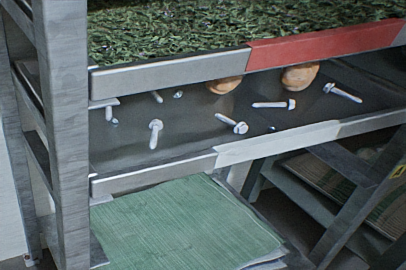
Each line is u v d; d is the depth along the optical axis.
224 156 0.443
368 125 0.508
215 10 0.437
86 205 0.402
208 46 0.387
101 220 0.844
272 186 1.225
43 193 0.884
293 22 0.430
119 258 0.759
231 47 0.349
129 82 0.327
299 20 0.447
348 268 0.995
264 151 0.464
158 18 0.419
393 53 0.787
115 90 0.327
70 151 0.342
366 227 0.921
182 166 0.431
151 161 0.464
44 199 0.899
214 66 0.348
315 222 1.115
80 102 0.310
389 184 0.635
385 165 0.611
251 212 0.864
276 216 1.131
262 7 0.462
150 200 0.885
